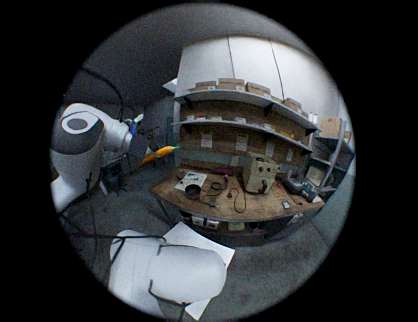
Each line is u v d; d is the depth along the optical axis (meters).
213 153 0.878
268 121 0.518
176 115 0.837
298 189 0.269
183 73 0.550
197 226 0.826
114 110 1.048
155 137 2.913
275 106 0.335
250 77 0.371
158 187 0.561
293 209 0.198
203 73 0.511
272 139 0.568
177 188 0.582
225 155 0.843
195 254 0.063
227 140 0.763
